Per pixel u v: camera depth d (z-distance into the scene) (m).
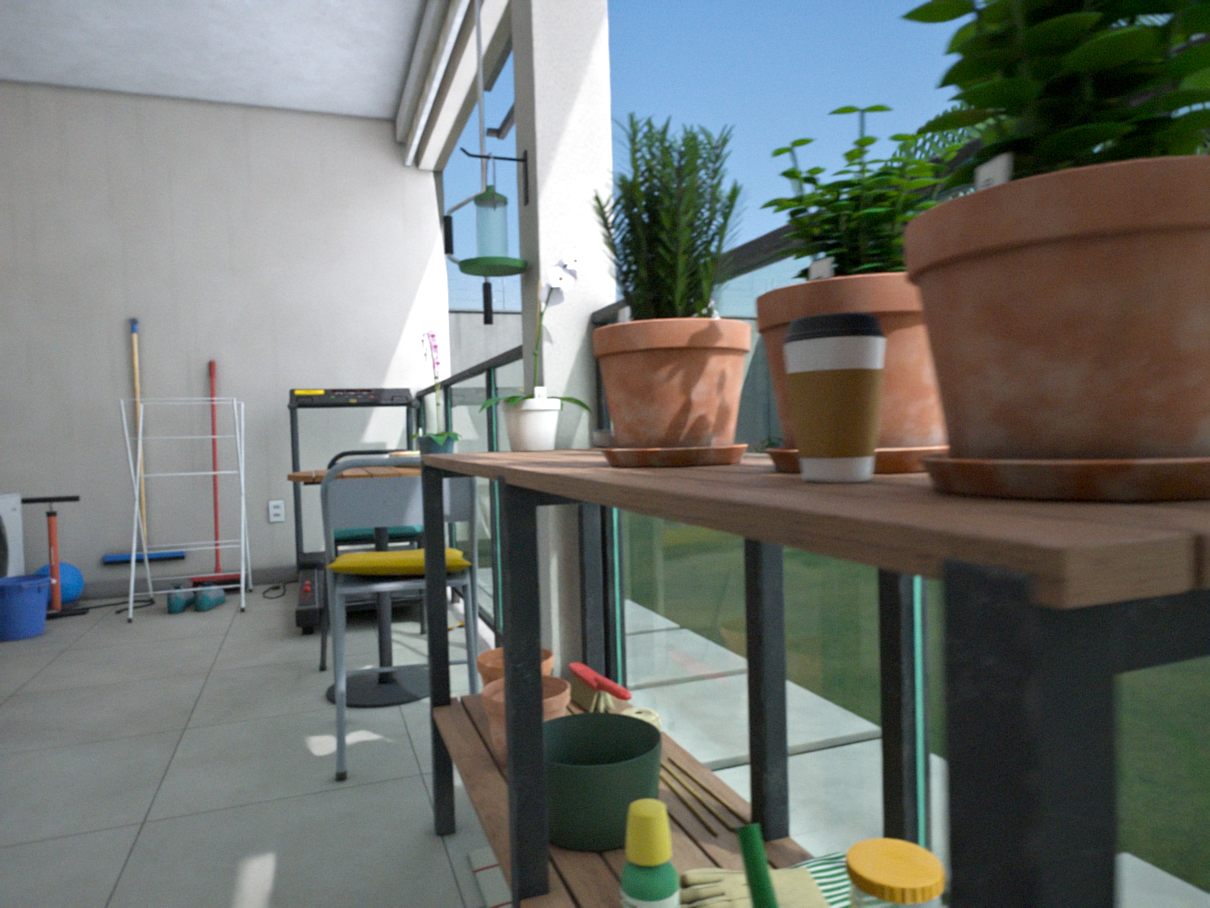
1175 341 0.347
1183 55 0.367
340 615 2.032
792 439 0.645
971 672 0.274
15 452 4.165
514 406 1.600
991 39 0.403
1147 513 0.312
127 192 4.317
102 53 3.870
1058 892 0.256
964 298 0.391
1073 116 0.405
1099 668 0.261
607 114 1.817
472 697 1.691
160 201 4.372
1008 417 0.383
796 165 0.630
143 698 2.596
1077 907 0.259
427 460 1.570
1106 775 0.263
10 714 2.479
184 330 4.425
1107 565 0.247
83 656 3.137
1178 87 0.406
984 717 0.269
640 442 0.816
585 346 1.809
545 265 1.773
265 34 3.735
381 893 1.446
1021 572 0.254
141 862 1.578
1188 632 0.282
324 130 4.655
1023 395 0.375
